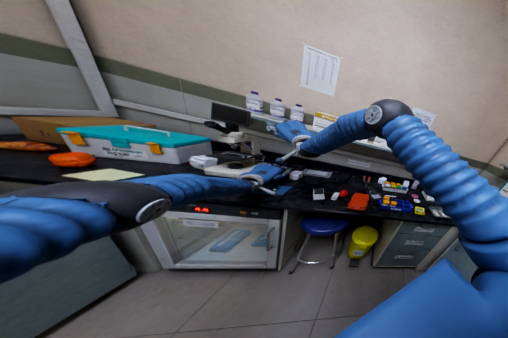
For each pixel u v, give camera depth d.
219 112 0.638
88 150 0.602
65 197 0.160
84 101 0.725
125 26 0.678
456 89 1.041
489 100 1.119
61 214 0.146
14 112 0.591
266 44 0.779
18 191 0.155
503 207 0.178
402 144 0.227
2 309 0.439
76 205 0.155
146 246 0.704
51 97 0.652
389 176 1.320
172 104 0.845
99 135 0.588
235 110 0.650
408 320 0.108
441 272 0.155
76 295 0.564
